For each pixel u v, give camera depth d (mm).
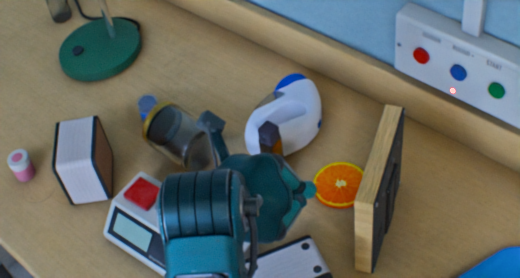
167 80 1134
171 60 1166
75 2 1308
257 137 960
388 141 804
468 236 876
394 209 918
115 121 1084
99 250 923
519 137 888
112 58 1150
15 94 1155
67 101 1128
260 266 780
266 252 792
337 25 1036
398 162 881
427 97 965
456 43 840
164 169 1008
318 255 783
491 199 909
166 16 1249
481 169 945
